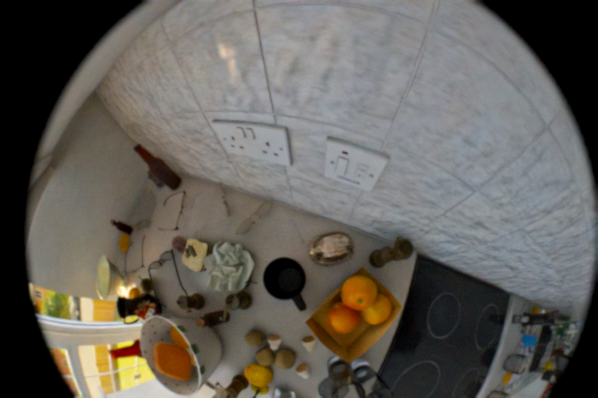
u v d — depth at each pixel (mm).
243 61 124
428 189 222
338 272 436
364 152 205
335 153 227
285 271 431
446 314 403
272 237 464
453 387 311
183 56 104
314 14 64
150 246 457
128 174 421
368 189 275
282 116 202
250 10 58
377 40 76
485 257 295
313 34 85
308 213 484
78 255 226
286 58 117
